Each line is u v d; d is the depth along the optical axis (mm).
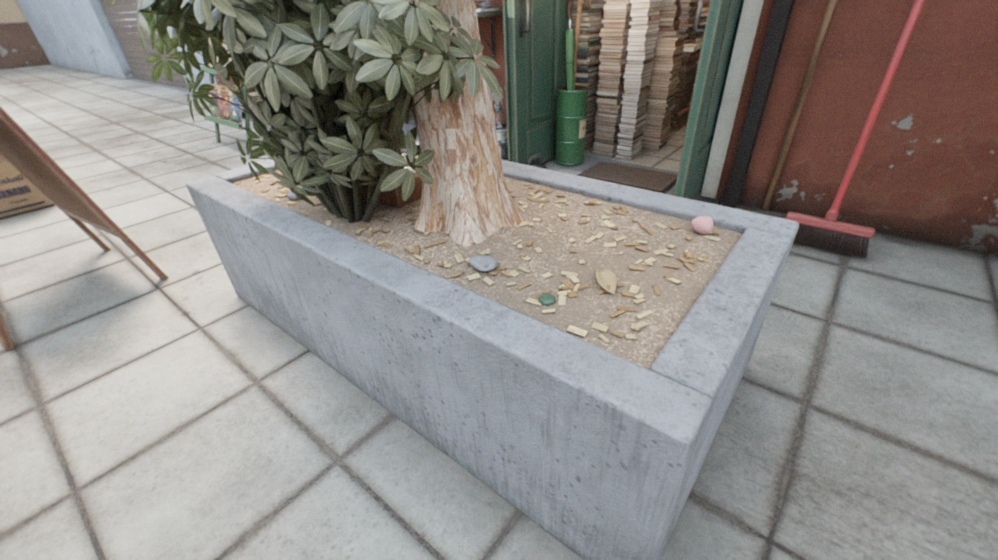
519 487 808
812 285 1471
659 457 528
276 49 671
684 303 734
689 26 3137
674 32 2691
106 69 7868
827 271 1539
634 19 2310
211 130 3848
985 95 1421
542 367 599
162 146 3437
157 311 1500
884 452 936
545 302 742
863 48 1552
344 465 963
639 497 589
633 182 2312
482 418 777
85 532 860
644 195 1091
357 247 917
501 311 706
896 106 1565
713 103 1868
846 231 1581
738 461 932
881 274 1510
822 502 851
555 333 654
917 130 1559
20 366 1288
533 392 637
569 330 681
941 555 764
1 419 1117
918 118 1543
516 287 794
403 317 795
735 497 866
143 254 1592
